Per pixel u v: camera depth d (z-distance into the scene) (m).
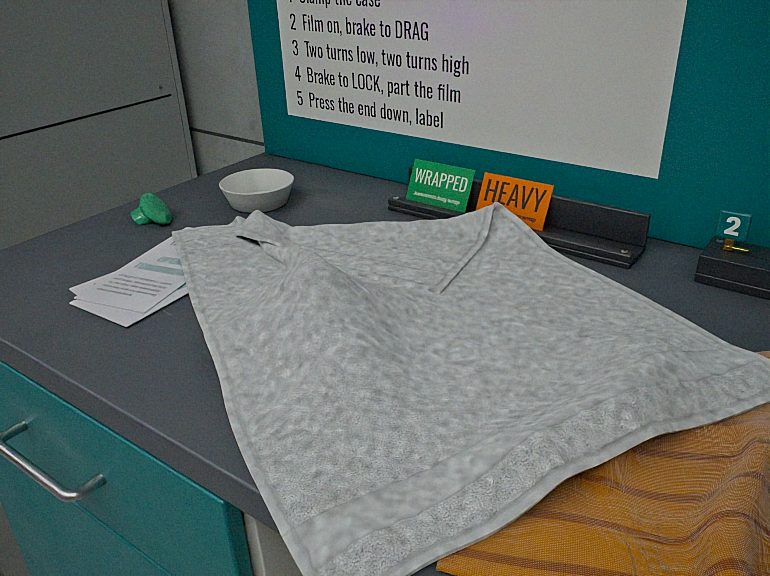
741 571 0.409
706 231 0.833
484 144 0.967
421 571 0.447
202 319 0.729
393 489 0.506
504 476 0.496
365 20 1.001
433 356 0.654
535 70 0.878
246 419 0.582
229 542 0.580
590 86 0.845
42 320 0.747
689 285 0.768
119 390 0.631
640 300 0.735
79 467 0.730
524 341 0.669
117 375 0.652
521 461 0.499
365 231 0.894
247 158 1.226
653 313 0.711
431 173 0.980
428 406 0.589
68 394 0.662
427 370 0.634
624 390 0.546
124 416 0.604
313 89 1.115
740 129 0.765
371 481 0.514
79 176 1.216
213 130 1.369
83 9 1.144
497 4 0.873
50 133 1.154
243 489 0.525
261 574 0.615
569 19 0.827
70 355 0.685
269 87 1.173
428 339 0.679
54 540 0.908
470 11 0.898
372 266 0.817
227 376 0.635
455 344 0.672
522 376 0.620
